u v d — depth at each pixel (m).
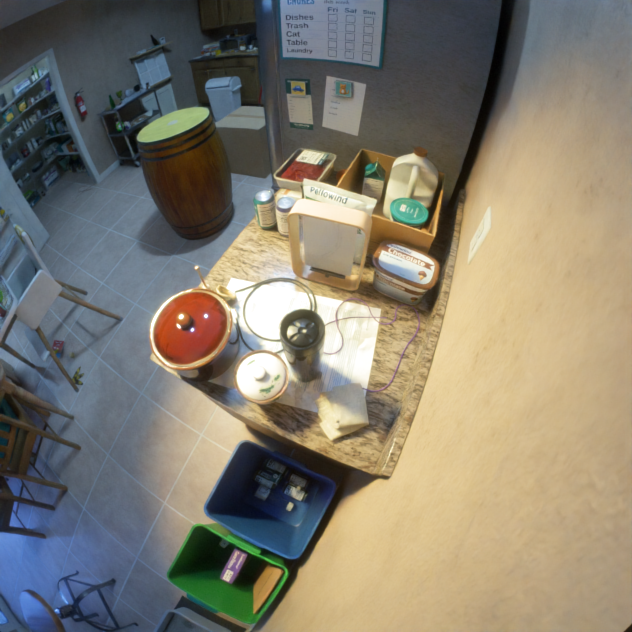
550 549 0.070
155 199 1.782
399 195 0.856
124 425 1.444
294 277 0.829
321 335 0.516
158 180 1.609
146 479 1.291
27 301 1.071
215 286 0.818
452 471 0.254
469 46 0.495
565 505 0.082
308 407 0.647
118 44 1.799
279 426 0.626
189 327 0.616
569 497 0.083
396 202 0.792
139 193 2.567
